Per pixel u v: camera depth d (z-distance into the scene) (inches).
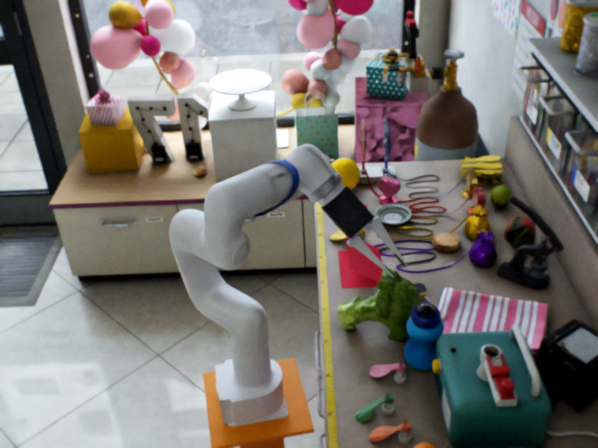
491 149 92.31
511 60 81.83
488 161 78.94
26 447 94.07
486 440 47.32
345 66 118.19
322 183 53.00
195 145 119.45
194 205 112.49
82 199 112.31
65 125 126.58
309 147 53.42
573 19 51.27
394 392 53.56
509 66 82.73
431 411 51.88
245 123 108.41
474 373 48.15
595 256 57.81
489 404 45.96
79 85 122.34
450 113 87.26
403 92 105.22
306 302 116.78
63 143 128.65
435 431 50.35
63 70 120.61
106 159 118.15
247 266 119.71
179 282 122.57
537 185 71.59
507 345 50.28
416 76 83.41
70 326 114.04
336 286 64.49
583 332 51.83
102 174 118.91
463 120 87.38
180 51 116.19
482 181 78.69
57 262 128.91
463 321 59.22
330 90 119.06
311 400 99.00
